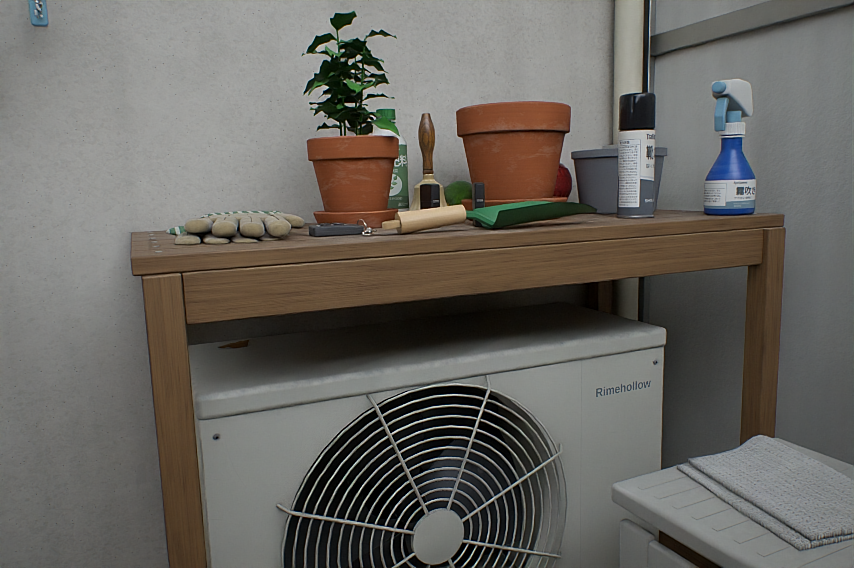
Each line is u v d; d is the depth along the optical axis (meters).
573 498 0.941
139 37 0.942
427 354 0.855
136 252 0.643
